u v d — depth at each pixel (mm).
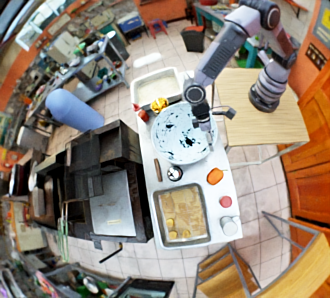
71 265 1578
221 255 1129
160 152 590
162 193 646
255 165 1308
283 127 530
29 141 2270
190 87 268
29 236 1690
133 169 735
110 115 2159
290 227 882
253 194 1245
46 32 1607
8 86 2315
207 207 533
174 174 634
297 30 418
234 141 611
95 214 746
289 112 527
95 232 717
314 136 569
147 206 762
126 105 2094
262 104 555
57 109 1321
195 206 604
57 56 1558
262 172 1262
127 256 1502
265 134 562
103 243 1654
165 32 2311
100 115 2123
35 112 1934
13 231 1439
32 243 1677
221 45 185
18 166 1257
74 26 1905
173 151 672
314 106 488
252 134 587
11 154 2660
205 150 590
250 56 930
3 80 1930
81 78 2265
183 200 629
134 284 1187
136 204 682
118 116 2089
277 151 1240
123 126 719
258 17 111
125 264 1477
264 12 93
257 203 1204
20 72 2225
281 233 989
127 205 693
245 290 412
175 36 2273
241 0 106
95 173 654
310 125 591
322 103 394
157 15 2265
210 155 644
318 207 530
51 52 1408
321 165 520
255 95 577
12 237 1248
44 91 1869
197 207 600
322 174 513
